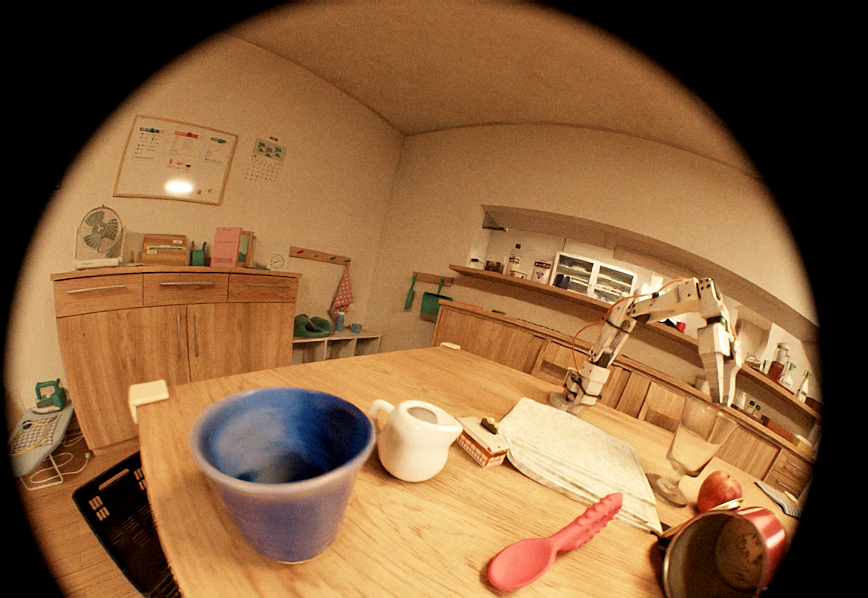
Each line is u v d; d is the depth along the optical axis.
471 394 0.443
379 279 2.173
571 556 0.149
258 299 1.122
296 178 1.261
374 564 0.130
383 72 0.883
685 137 0.530
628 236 1.118
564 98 0.778
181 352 0.858
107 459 0.648
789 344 0.662
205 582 0.084
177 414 0.200
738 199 0.503
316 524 0.096
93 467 0.570
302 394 0.143
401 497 0.189
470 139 1.414
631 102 0.552
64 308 0.377
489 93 0.955
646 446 0.378
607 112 0.727
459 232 1.676
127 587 0.317
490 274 1.393
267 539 0.090
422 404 0.224
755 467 0.597
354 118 1.276
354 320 2.269
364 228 1.904
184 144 0.635
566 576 0.132
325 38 0.547
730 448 0.715
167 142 0.558
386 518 0.166
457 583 0.126
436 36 0.546
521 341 1.354
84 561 0.273
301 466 0.153
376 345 2.231
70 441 0.577
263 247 1.337
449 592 0.119
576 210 1.194
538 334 1.287
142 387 0.204
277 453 0.144
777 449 0.495
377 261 2.148
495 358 1.462
